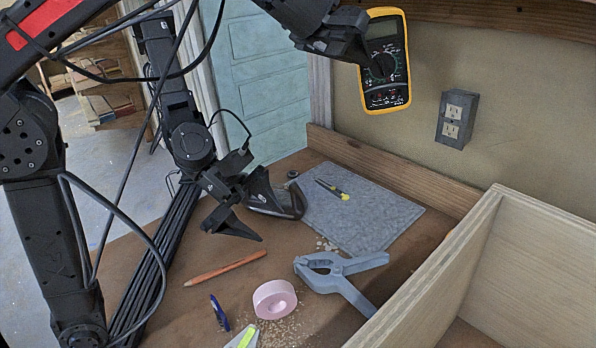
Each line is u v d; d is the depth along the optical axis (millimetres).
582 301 293
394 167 733
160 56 548
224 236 657
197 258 606
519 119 517
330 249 605
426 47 604
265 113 2037
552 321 331
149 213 2123
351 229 643
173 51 265
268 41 1857
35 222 255
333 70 832
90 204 2254
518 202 322
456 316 457
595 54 387
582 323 298
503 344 405
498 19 464
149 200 2259
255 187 568
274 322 478
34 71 5060
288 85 2084
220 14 336
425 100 654
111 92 2736
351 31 311
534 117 496
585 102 424
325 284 500
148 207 2182
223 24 1635
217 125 1877
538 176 525
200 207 750
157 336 462
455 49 560
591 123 427
